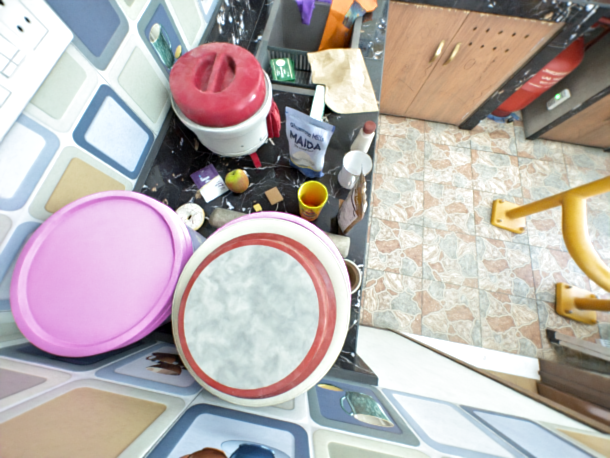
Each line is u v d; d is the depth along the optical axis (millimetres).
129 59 415
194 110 439
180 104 446
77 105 342
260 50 800
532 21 1017
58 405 194
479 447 254
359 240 600
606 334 1250
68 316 281
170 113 541
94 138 378
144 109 470
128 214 323
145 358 315
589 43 1265
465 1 979
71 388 218
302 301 227
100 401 209
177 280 291
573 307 1258
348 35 936
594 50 1304
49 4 289
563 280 1337
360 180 456
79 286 291
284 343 214
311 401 282
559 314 1268
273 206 627
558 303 1279
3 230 284
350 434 232
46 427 169
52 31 291
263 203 629
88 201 322
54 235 313
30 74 277
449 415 320
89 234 313
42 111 302
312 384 245
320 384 340
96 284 292
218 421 213
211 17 645
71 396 208
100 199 326
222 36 704
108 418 190
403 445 231
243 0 802
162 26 478
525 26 1039
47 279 294
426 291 1307
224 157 672
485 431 292
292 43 1053
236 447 185
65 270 297
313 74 791
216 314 221
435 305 1285
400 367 533
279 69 811
